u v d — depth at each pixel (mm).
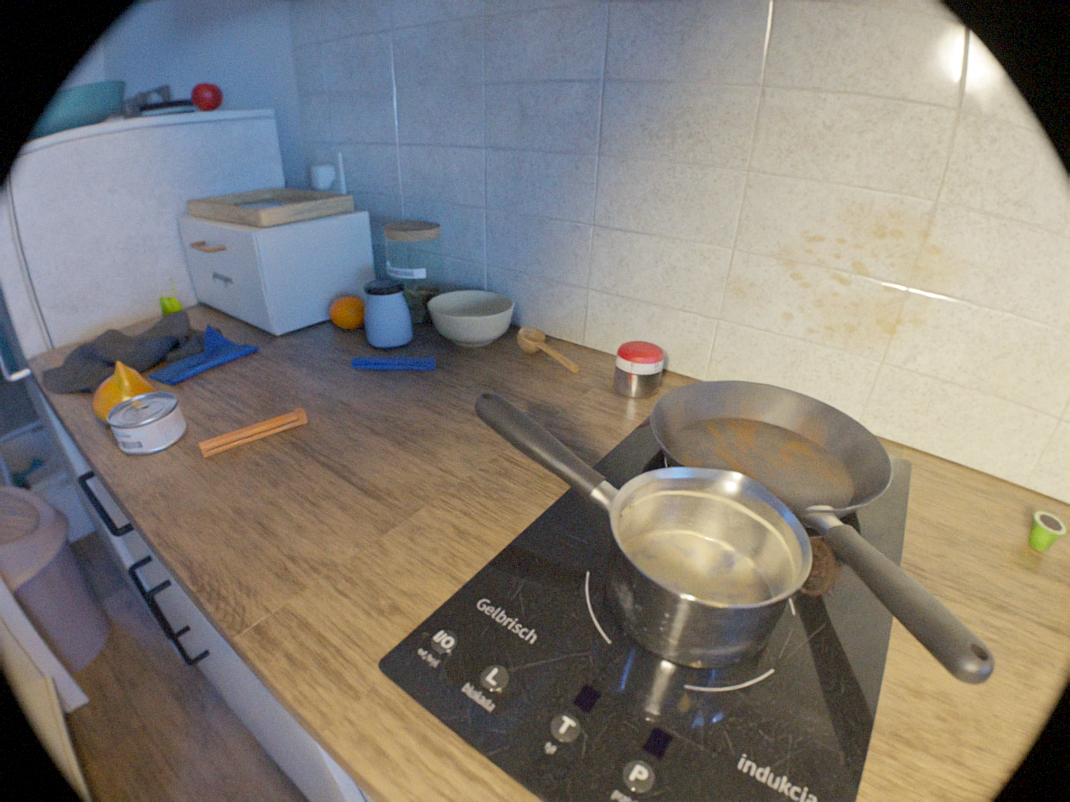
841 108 482
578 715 303
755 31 495
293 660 331
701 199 611
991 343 486
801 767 273
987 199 437
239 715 983
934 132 441
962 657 248
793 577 339
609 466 525
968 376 512
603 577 398
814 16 456
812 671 328
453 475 513
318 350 768
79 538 1586
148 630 1313
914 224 488
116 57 1439
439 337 825
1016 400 490
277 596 376
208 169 895
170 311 844
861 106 471
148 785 962
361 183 957
